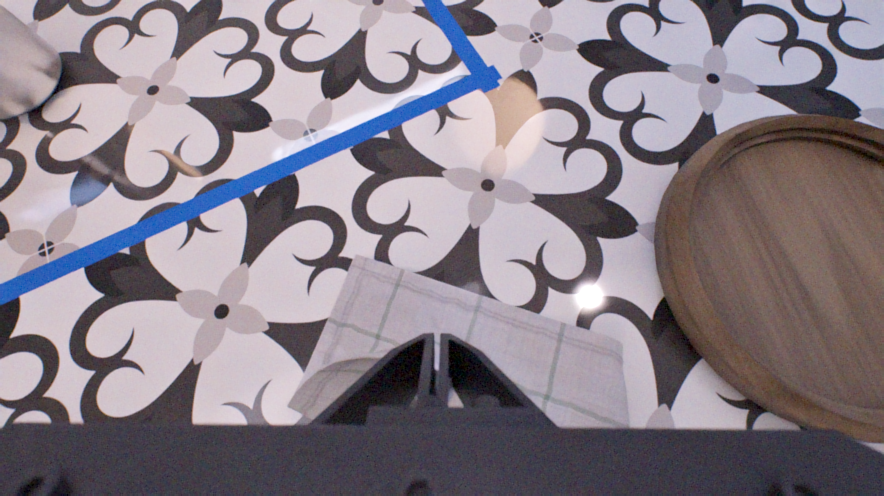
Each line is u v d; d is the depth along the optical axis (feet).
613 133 0.834
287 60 0.921
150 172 0.836
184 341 0.721
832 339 0.651
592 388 0.648
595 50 0.905
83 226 0.800
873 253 0.695
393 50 0.921
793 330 0.657
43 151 0.860
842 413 0.573
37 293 0.758
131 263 0.772
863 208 0.722
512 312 0.717
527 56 0.905
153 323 0.733
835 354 0.643
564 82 0.879
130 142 0.861
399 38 0.932
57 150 0.860
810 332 0.655
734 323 0.663
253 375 0.699
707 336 0.626
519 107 0.861
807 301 0.671
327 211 0.795
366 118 0.864
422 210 0.790
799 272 0.688
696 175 0.696
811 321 0.661
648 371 0.682
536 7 0.951
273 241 0.778
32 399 0.696
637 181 0.797
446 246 0.765
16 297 0.756
